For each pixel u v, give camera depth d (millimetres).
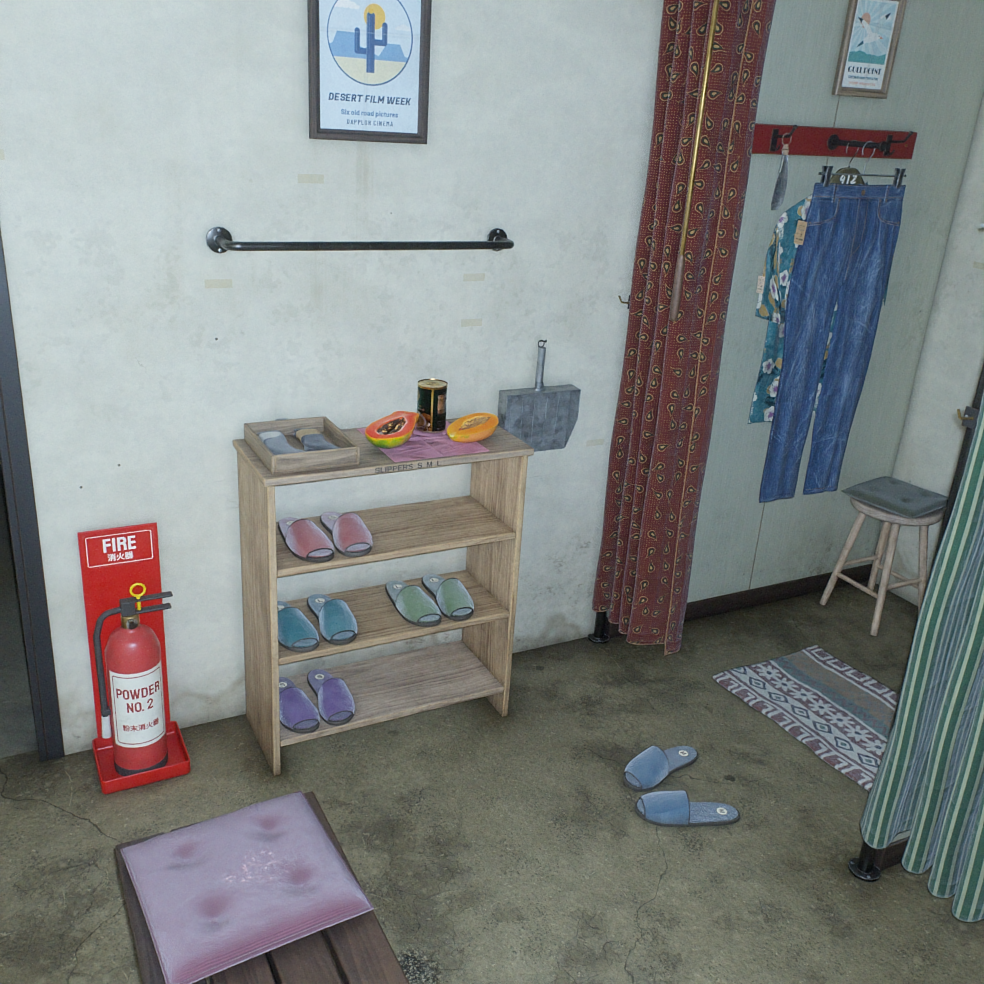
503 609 2676
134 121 2078
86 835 2261
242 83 2149
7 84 1953
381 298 2475
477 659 2878
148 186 2134
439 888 2172
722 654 3191
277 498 2539
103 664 2466
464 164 2452
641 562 2823
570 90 2515
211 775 2478
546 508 2967
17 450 2195
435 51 2319
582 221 2668
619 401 2845
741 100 2367
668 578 2856
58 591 2360
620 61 2552
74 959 1948
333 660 2802
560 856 2287
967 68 3076
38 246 2078
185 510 2434
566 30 2453
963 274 3283
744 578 3451
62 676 2441
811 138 2870
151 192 2141
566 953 2030
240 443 2387
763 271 2866
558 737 2714
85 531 2328
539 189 2573
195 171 2167
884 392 3442
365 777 2505
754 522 3371
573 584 3129
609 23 2500
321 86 2211
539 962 2004
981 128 3171
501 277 2613
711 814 2437
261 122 2195
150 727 2416
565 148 2566
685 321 2573
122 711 2378
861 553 3708
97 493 2319
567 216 2641
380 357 2532
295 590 2661
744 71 2344
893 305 3305
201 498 2443
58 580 2350
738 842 2371
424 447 2443
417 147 2380
